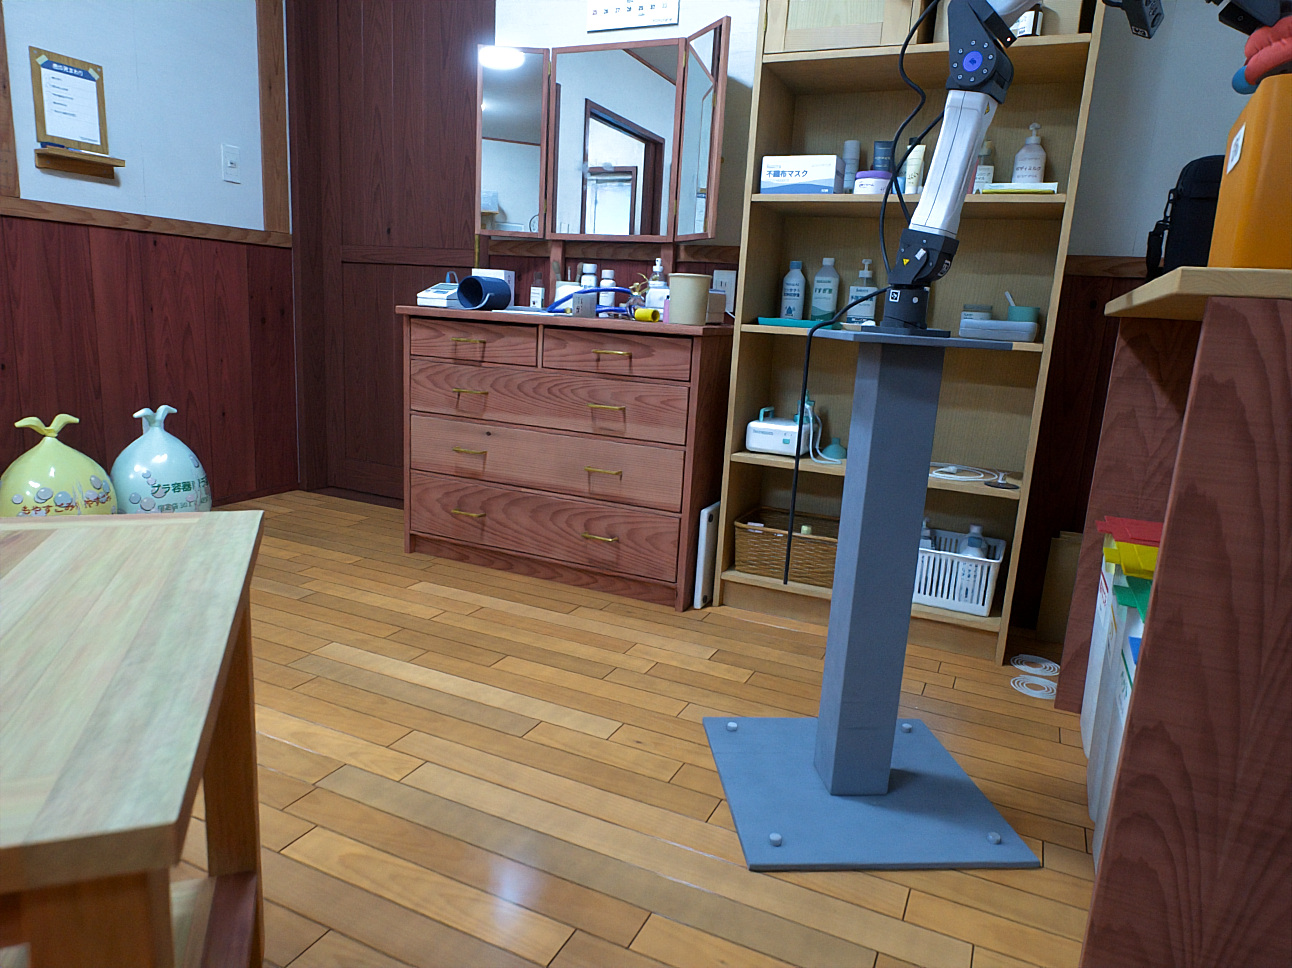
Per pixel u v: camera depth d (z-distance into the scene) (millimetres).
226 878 930
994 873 1249
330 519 2960
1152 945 881
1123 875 882
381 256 3132
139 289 2670
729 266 2477
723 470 2238
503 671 1829
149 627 597
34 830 372
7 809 385
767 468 2513
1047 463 2208
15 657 538
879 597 1336
